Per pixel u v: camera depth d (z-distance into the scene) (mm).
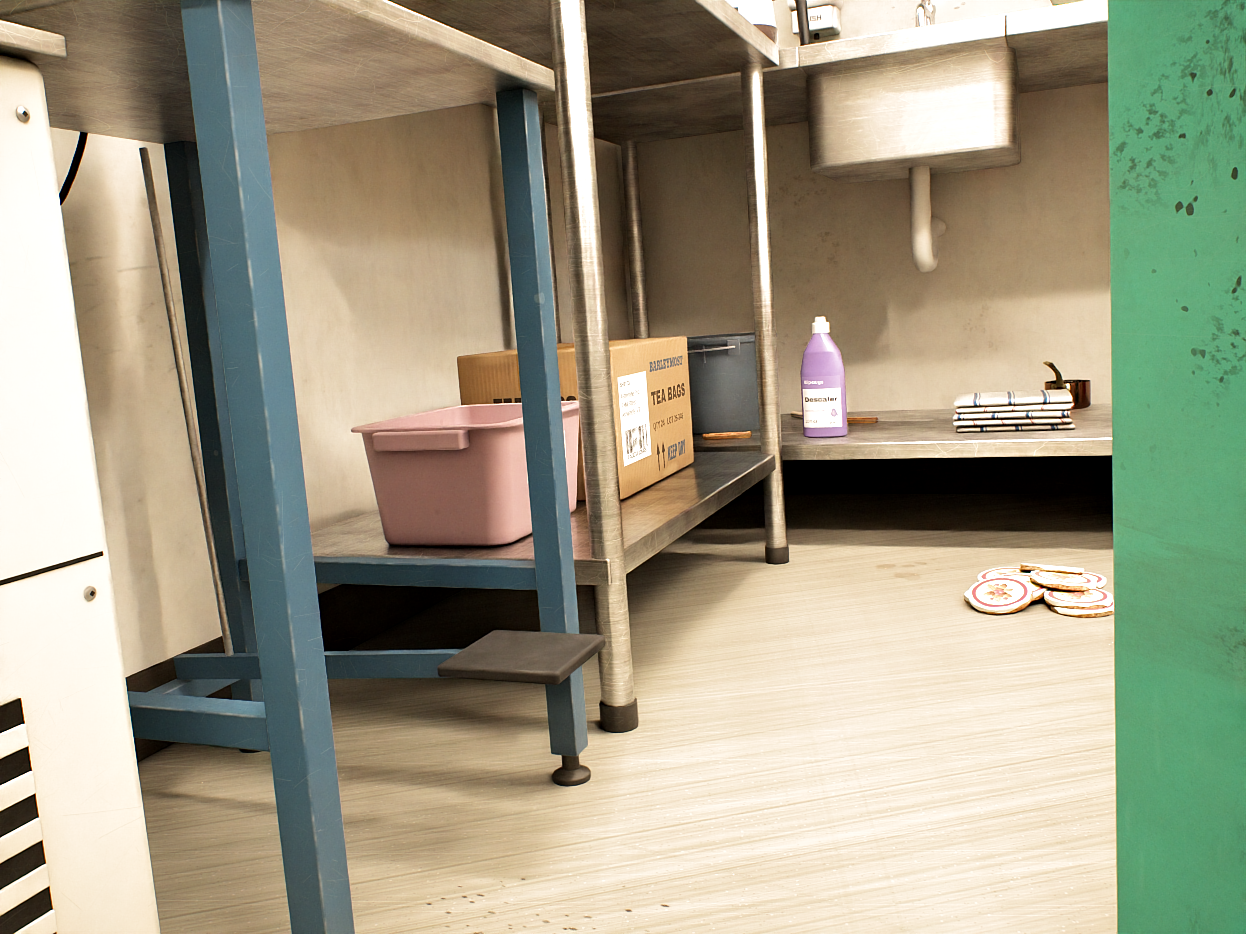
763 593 1753
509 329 2106
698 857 931
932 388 2463
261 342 661
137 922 609
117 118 1010
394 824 1033
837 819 981
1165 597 178
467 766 1156
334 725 1303
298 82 916
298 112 1041
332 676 1066
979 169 2191
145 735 746
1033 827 942
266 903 906
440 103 1047
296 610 687
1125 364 180
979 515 2227
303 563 694
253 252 655
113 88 891
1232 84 156
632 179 2577
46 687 556
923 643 1450
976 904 831
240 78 647
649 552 1309
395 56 851
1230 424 162
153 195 1063
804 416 2092
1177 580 175
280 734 699
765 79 1964
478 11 1401
